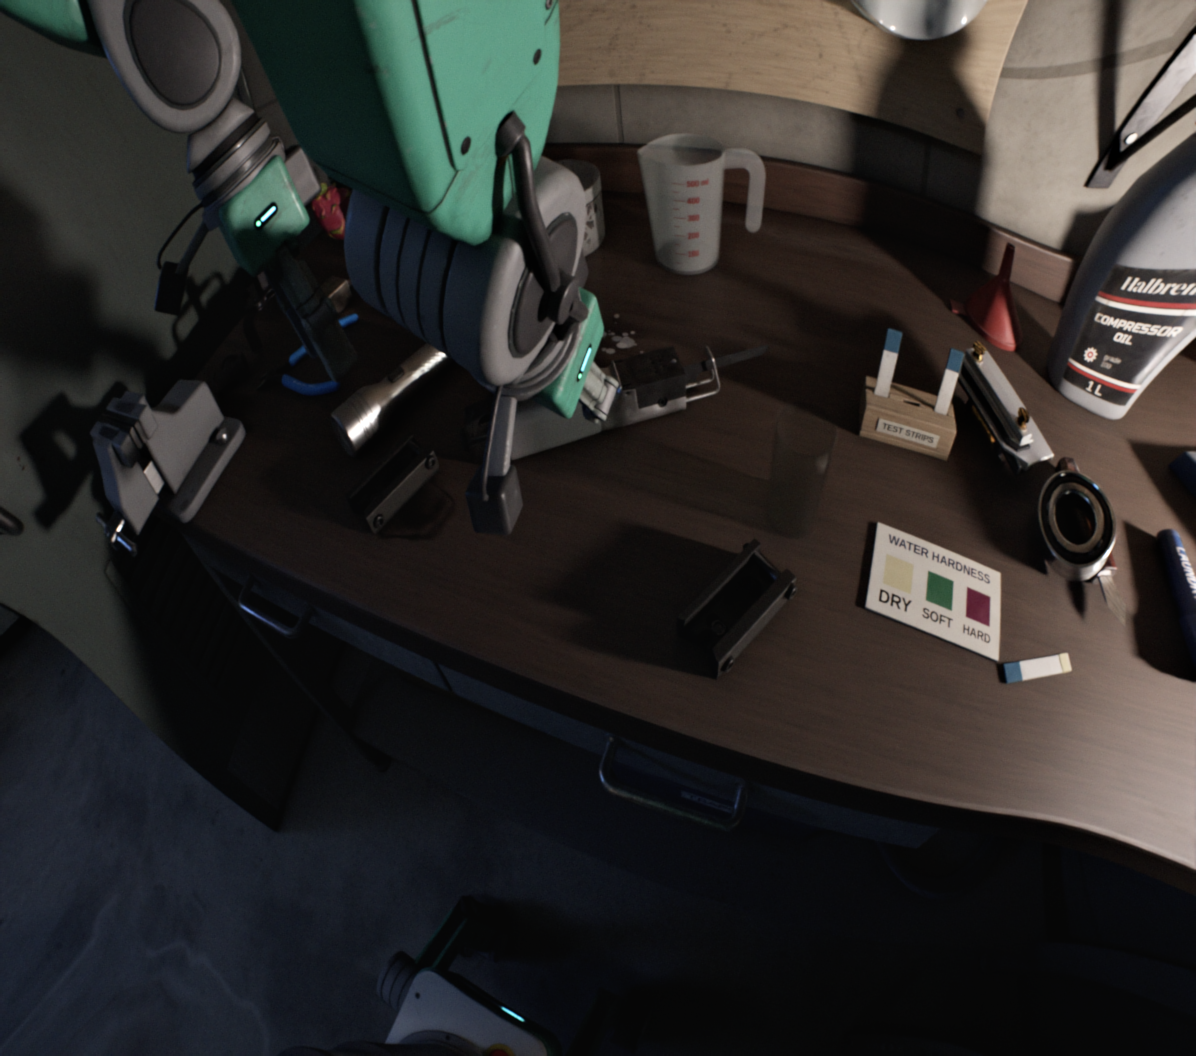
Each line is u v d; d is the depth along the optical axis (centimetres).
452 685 55.2
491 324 17.3
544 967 102.8
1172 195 31.5
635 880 110.6
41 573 59.2
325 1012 97.5
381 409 52.2
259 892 114.2
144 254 71.6
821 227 66.0
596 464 48.0
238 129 25.6
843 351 52.0
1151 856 23.6
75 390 62.3
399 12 8.0
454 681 54.0
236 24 72.6
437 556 45.1
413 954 106.0
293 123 11.7
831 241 63.8
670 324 57.4
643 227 69.9
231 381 64.6
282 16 7.9
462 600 42.5
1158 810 24.4
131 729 143.1
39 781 134.2
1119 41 39.5
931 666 33.9
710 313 57.6
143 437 45.3
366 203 17.0
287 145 91.1
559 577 42.4
